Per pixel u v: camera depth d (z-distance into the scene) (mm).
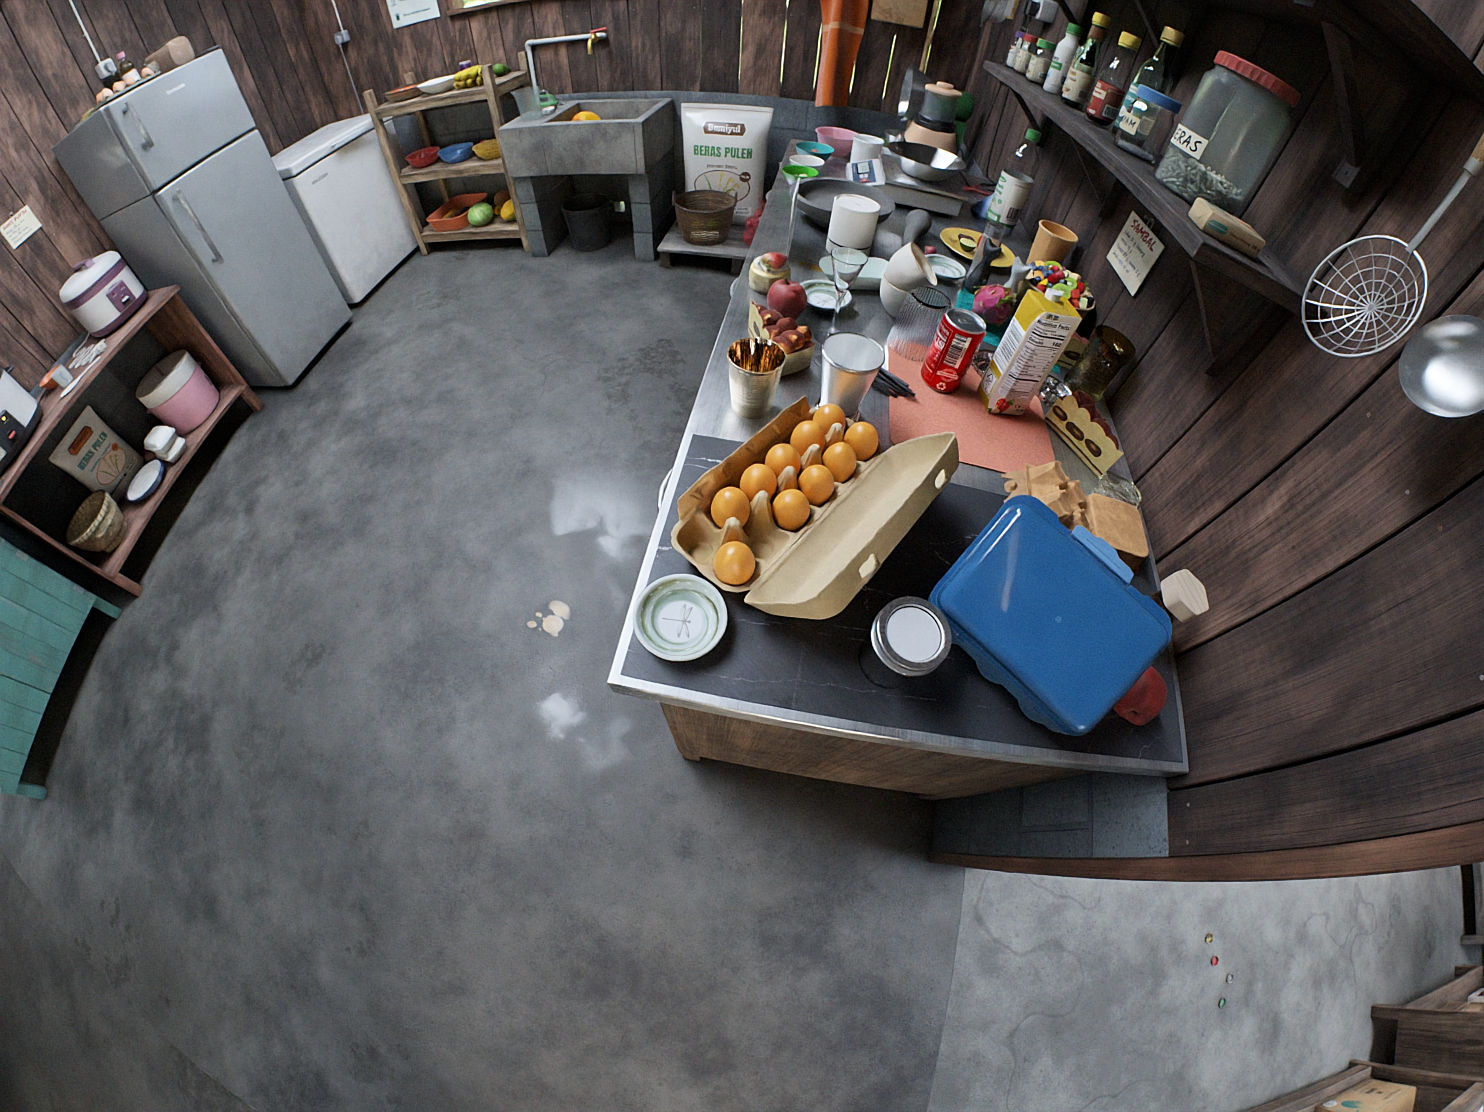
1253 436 414
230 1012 795
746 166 1977
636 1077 856
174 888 929
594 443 1691
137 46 728
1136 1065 786
